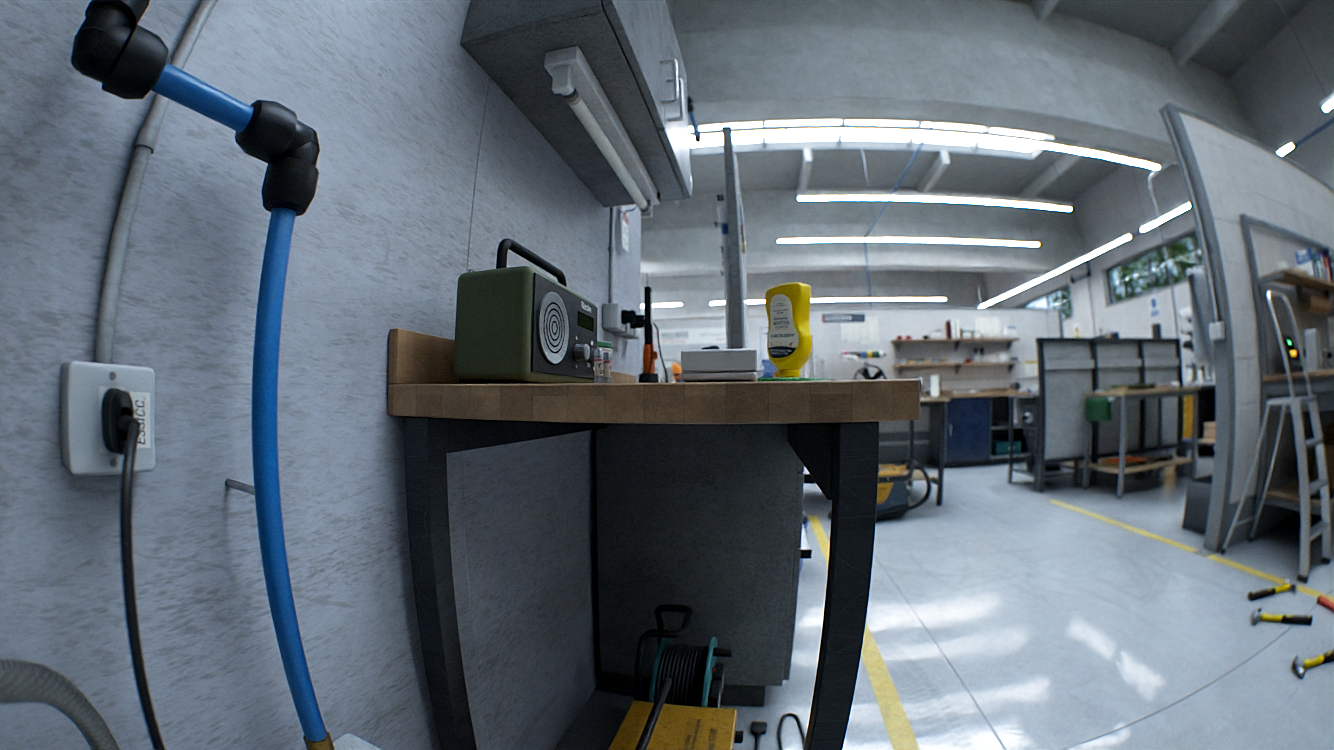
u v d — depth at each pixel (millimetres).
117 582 189
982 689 951
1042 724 699
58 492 152
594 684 1223
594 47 691
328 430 453
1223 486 1082
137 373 211
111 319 201
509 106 837
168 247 260
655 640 1185
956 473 4551
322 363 448
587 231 1285
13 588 89
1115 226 5021
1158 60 2113
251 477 348
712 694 889
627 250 1593
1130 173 4352
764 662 1110
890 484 3065
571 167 1148
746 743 941
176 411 273
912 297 10446
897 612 1594
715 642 1016
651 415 467
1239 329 1089
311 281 430
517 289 552
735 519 1162
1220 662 459
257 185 347
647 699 929
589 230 1300
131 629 120
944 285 10883
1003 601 1468
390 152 536
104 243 197
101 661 148
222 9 247
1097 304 5811
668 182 1243
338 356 472
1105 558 1544
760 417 442
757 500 1152
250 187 339
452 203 683
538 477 971
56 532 143
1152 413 2847
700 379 500
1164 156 2288
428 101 598
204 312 303
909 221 7006
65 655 115
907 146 5745
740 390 449
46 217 139
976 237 6613
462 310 569
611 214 1451
